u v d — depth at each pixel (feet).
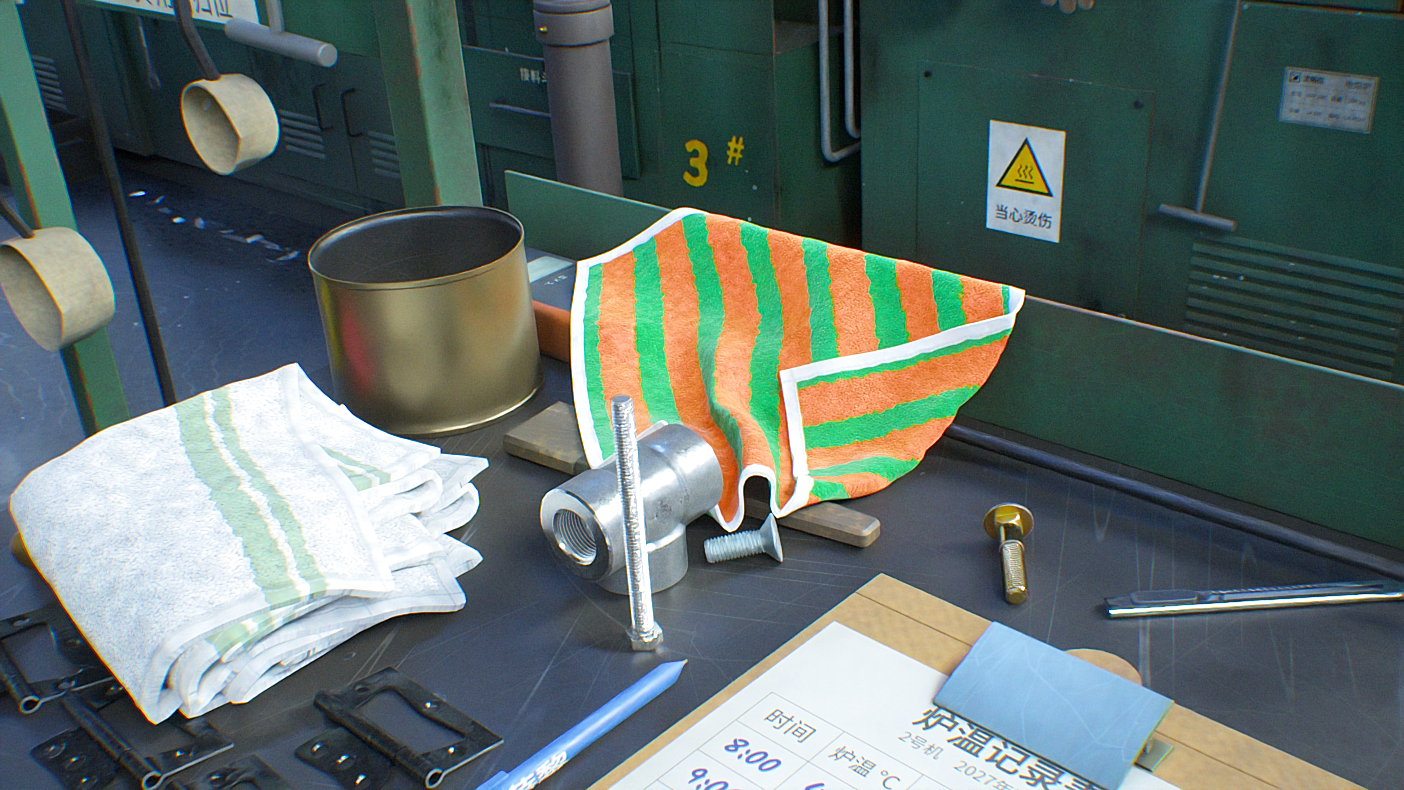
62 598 2.010
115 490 2.078
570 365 2.852
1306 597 1.998
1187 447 2.283
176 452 2.166
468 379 2.584
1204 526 2.199
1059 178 7.140
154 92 12.315
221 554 1.933
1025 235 7.403
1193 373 2.224
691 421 2.542
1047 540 2.191
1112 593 2.059
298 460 2.178
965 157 7.463
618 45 8.383
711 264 2.769
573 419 2.552
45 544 2.040
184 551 1.942
